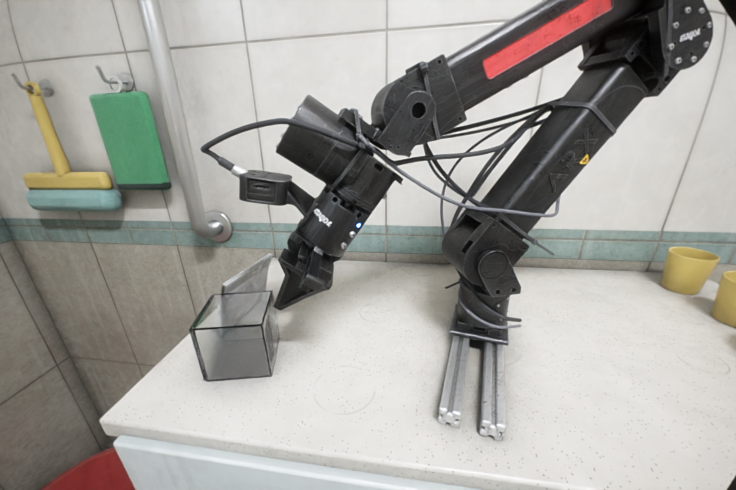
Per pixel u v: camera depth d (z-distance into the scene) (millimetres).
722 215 534
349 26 516
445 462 269
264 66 561
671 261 509
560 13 265
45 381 913
